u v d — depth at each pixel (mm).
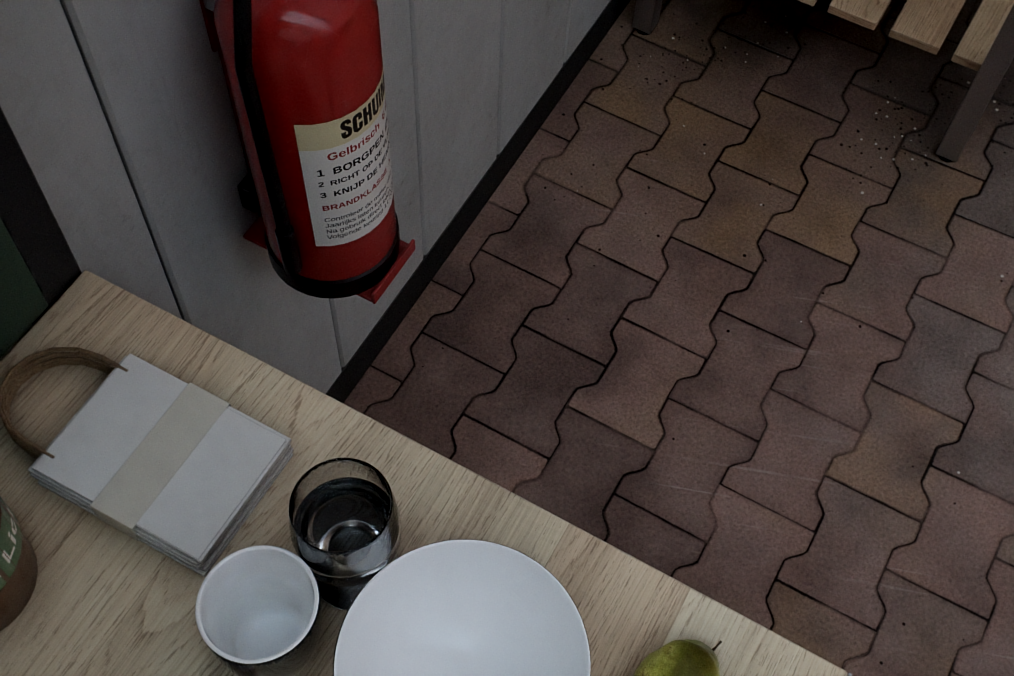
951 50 2537
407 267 2076
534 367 2136
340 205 1312
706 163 2372
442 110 1902
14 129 1053
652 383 2129
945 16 2295
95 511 1003
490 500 1040
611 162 2365
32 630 973
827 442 2087
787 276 2250
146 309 1119
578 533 1029
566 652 930
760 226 2303
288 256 1355
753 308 2213
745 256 2269
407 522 1028
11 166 991
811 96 2465
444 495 1041
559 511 2005
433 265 2188
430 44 1749
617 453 2061
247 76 1121
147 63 1174
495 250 2254
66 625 976
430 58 1771
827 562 1982
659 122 2418
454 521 1030
